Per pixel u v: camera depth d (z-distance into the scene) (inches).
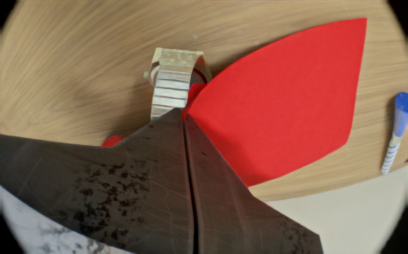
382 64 3.40
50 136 8.22
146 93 5.30
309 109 4.24
